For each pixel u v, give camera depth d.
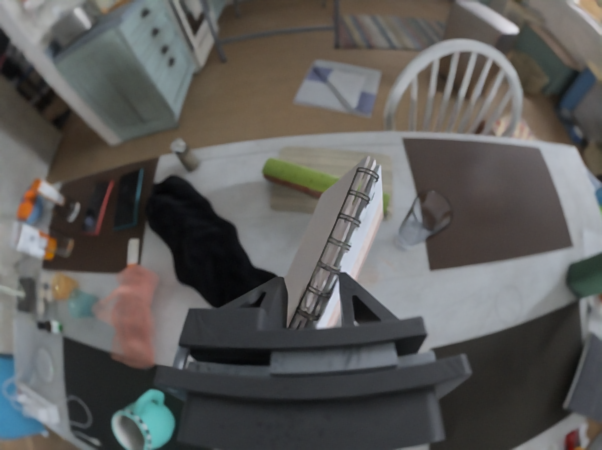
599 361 0.241
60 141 1.841
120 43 0.885
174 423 0.345
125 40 0.886
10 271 0.669
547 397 0.280
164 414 0.327
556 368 0.299
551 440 0.231
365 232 0.166
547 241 0.400
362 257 0.210
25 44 0.585
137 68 1.071
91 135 1.760
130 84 1.171
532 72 1.480
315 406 0.062
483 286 0.395
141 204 0.520
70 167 1.659
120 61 0.997
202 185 0.521
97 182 0.551
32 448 0.734
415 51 1.723
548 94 1.472
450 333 0.375
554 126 1.377
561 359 0.303
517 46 1.630
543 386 0.293
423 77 1.593
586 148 1.203
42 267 0.494
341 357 0.072
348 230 0.127
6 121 1.091
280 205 0.483
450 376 0.057
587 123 1.262
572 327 0.321
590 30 0.762
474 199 0.453
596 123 1.142
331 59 1.719
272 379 0.067
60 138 1.835
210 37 1.849
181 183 0.488
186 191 0.486
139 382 0.381
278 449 0.052
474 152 0.491
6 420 0.354
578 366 0.283
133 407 0.296
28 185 1.467
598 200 0.572
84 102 1.171
